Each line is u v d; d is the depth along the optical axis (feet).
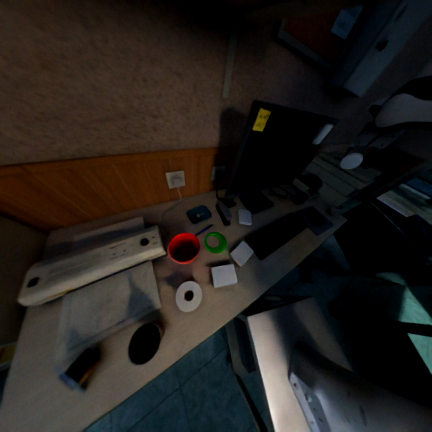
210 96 1.097
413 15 1.078
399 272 2.619
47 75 0.629
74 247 1.156
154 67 0.801
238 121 1.433
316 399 0.881
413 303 3.970
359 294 3.880
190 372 2.291
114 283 1.036
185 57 0.830
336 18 1.002
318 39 1.075
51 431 0.612
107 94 0.795
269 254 1.567
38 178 0.937
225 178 2.171
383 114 0.818
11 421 0.605
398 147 6.200
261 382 1.080
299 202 2.421
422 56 2.018
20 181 0.891
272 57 1.063
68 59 0.623
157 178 1.508
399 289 4.242
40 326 0.856
